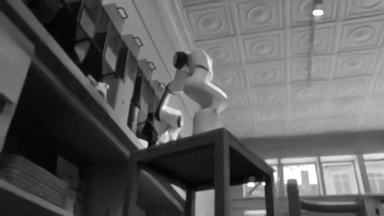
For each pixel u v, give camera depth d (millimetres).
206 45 4580
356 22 4106
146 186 2014
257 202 6468
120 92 1539
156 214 2397
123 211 1319
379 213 5894
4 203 994
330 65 4803
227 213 1081
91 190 1662
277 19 4129
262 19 4136
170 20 4109
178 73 1987
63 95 1137
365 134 6437
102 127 1347
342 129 6370
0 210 1072
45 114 1319
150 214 2409
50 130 1437
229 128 6567
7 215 1127
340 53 4579
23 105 1268
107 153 1618
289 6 3947
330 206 2683
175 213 2366
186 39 4459
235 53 4690
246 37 4419
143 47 3305
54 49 1003
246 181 1541
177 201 2234
